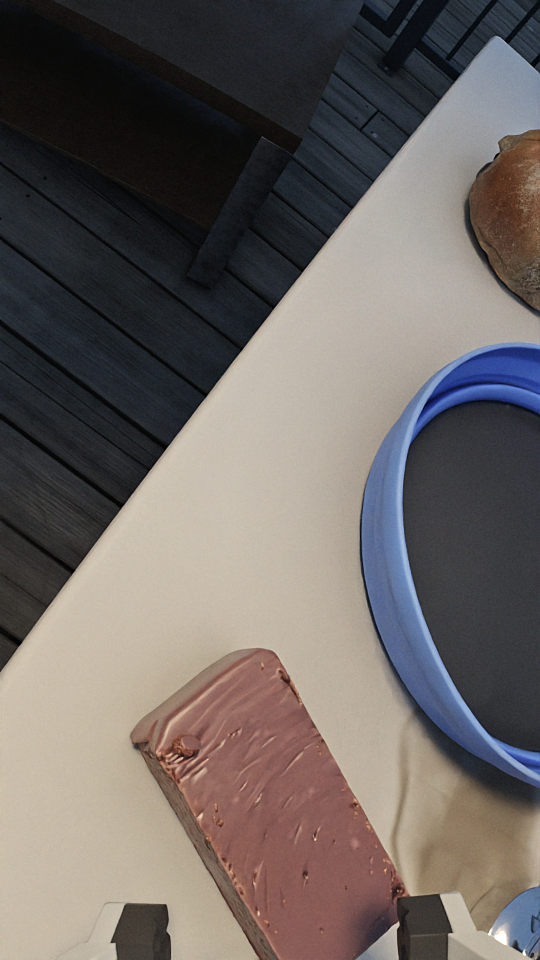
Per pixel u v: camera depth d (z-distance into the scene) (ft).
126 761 0.603
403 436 0.718
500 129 1.212
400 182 1.022
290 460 0.776
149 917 0.446
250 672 0.592
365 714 0.718
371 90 5.952
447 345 0.948
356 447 0.822
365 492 0.789
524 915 0.661
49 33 3.900
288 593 0.724
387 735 0.722
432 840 0.703
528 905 0.671
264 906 0.534
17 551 3.433
